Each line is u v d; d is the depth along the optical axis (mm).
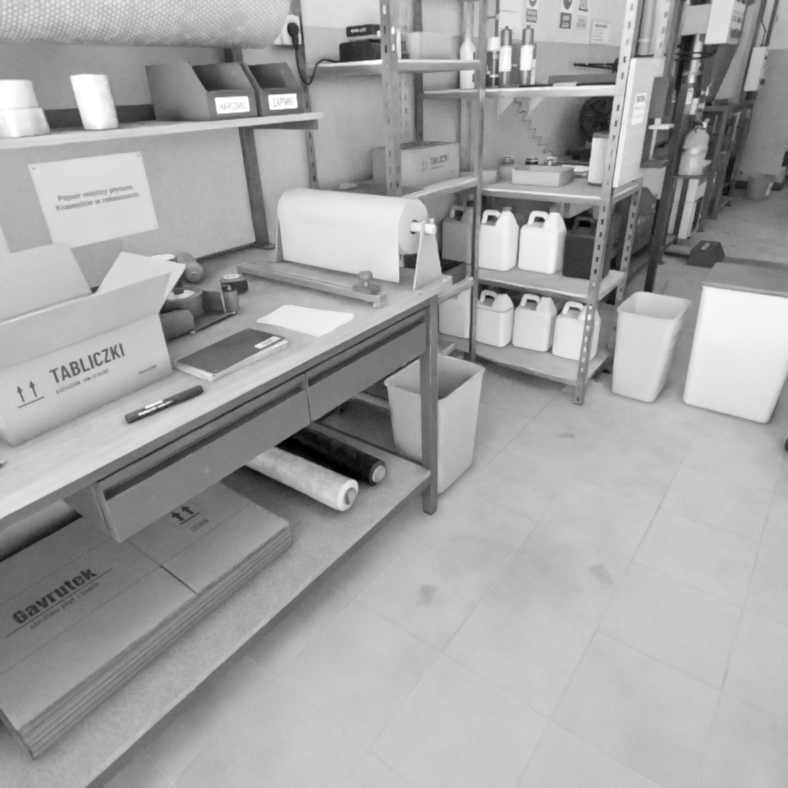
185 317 1260
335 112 2149
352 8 2082
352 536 1615
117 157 1517
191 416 1003
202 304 1359
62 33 1125
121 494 966
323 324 1303
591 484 2096
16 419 886
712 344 2394
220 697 1413
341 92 2147
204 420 1069
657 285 4028
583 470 2172
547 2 3207
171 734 1336
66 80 1410
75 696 1135
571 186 2415
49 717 1098
